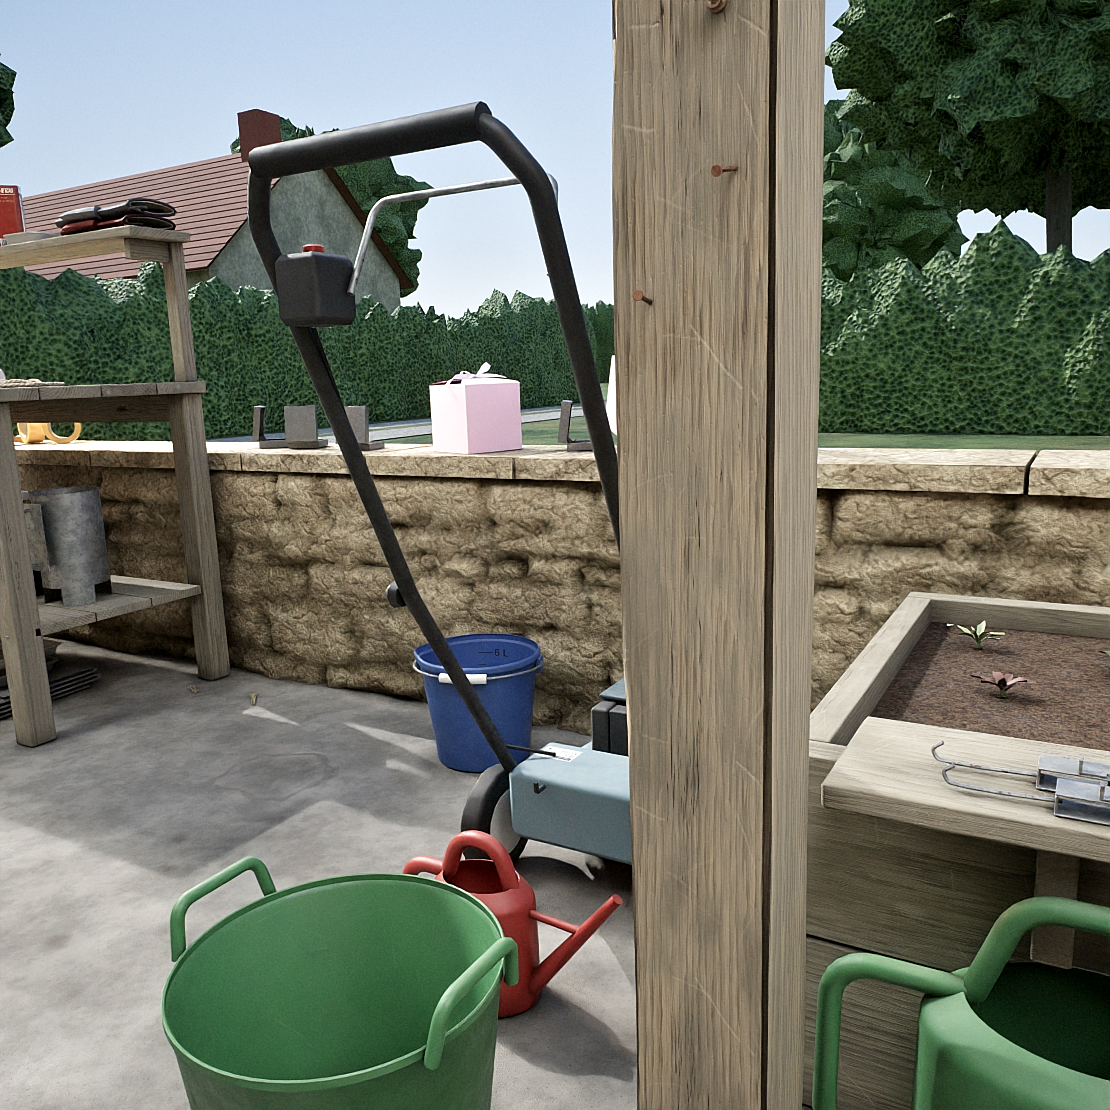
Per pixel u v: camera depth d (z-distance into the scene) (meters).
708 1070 0.753
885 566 1.665
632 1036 1.117
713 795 0.704
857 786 0.790
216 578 2.486
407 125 0.800
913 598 1.508
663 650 0.702
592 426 0.903
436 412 2.190
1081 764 0.749
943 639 1.410
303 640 2.421
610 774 1.364
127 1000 1.216
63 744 2.098
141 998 1.219
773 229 0.614
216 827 1.677
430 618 1.229
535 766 1.401
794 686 0.721
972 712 1.119
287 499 2.348
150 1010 1.195
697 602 0.681
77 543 2.243
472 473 2.052
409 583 1.187
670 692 0.706
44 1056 1.120
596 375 0.880
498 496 2.030
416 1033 1.039
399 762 1.934
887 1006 0.932
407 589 1.189
